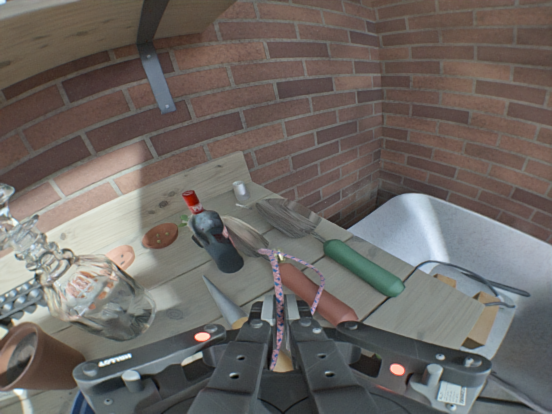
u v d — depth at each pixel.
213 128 0.445
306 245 0.320
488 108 0.429
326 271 0.271
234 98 0.435
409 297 0.209
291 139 0.582
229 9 0.305
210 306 0.247
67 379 0.123
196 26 0.268
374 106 0.717
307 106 0.554
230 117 0.454
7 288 0.262
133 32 0.212
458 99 0.492
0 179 0.222
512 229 0.511
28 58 0.134
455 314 0.172
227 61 0.378
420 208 0.786
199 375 0.060
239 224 0.369
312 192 0.743
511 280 0.499
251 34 0.365
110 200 0.385
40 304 0.237
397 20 0.448
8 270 0.259
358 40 0.520
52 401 0.104
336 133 0.671
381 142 0.852
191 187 0.461
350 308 0.195
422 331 0.169
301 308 0.105
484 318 0.412
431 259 0.733
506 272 0.519
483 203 0.599
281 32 0.395
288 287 0.240
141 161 0.391
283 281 0.244
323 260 0.288
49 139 0.261
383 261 0.265
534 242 0.440
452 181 0.673
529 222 0.461
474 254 0.627
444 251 0.727
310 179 0.705
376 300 0.217
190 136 0.426
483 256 0.597
